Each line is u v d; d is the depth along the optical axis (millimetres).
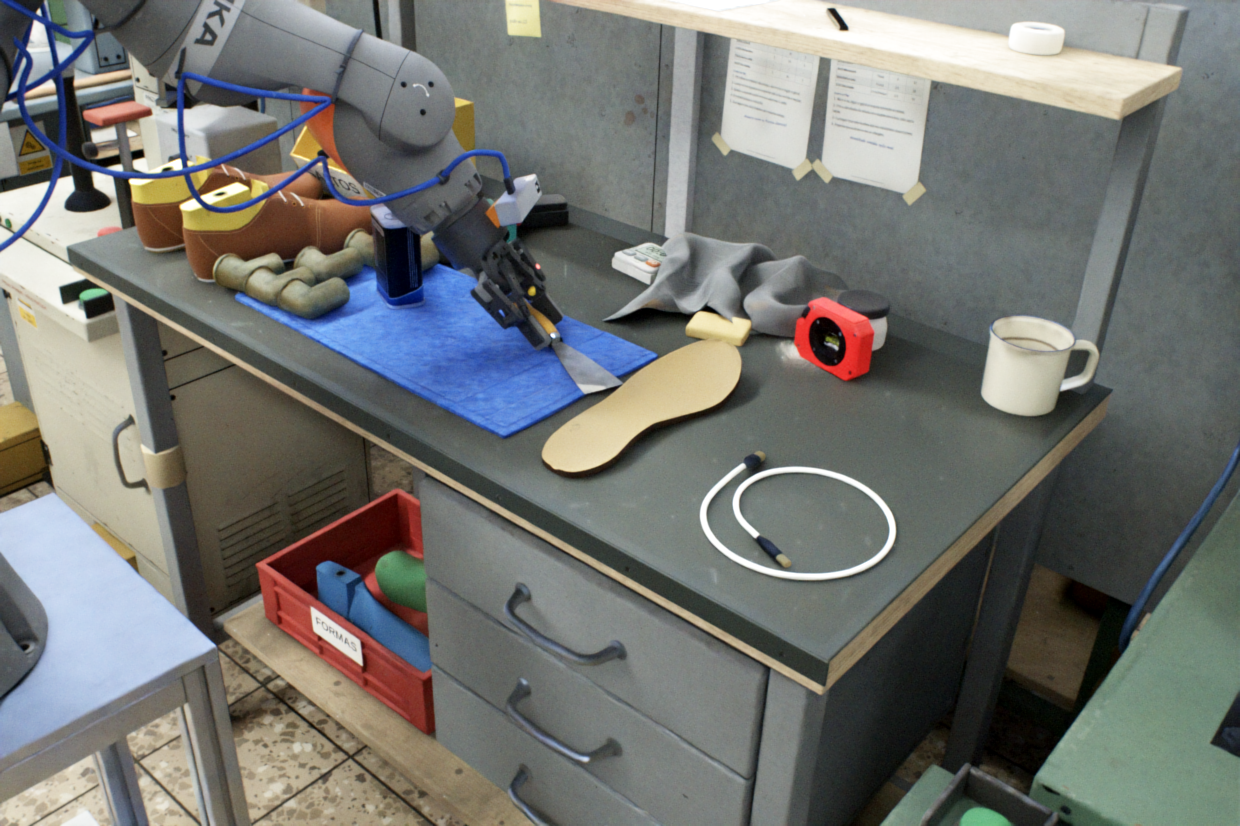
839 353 1275
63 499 2337
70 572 1253
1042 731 2034
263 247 1477
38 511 1349
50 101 2179
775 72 1620
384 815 1836
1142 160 1137
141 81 2066
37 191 2082
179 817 1818
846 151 1591
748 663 1007
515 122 2000
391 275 1376
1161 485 1464
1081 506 1550
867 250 1628
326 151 1229
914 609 1244
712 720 1055
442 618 1310
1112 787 888
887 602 951
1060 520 1579
